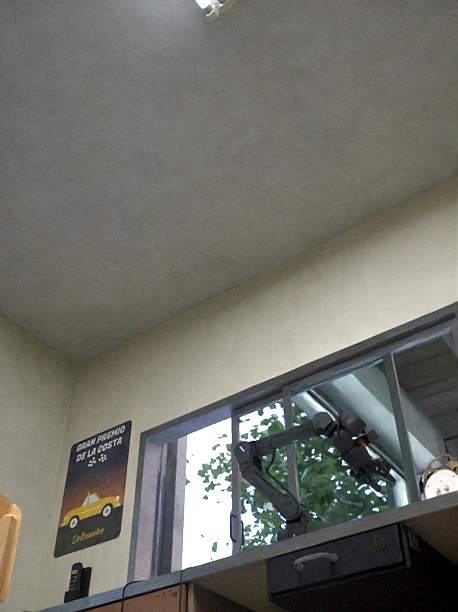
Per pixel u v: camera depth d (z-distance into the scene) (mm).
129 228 3174
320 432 2144
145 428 3286
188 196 3034
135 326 3703
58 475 3498
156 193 3021
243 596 2054
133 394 3487
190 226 3166
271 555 1827
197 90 2644
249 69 2579
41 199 3044
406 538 1648
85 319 3658
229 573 1915
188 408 3179
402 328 2681
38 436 3497
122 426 3397
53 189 3002
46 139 2808
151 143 2825
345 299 2951
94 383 3751
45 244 3248
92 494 3255
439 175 2953
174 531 3965
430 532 1714
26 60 2548
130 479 3155
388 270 2892
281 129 2776
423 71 2587
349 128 2774
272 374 2971
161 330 3642
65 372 3852
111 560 2948
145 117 2732
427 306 2665
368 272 2956
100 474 3299
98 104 2688
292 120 2745
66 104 2687
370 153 2866
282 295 3211
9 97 2663
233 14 2421
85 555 3062
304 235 3211
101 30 2463
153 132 2785
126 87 2633
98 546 3043
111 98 2668
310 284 3136
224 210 3095
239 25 2451
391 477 2072
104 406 3581
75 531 3186
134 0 2383
